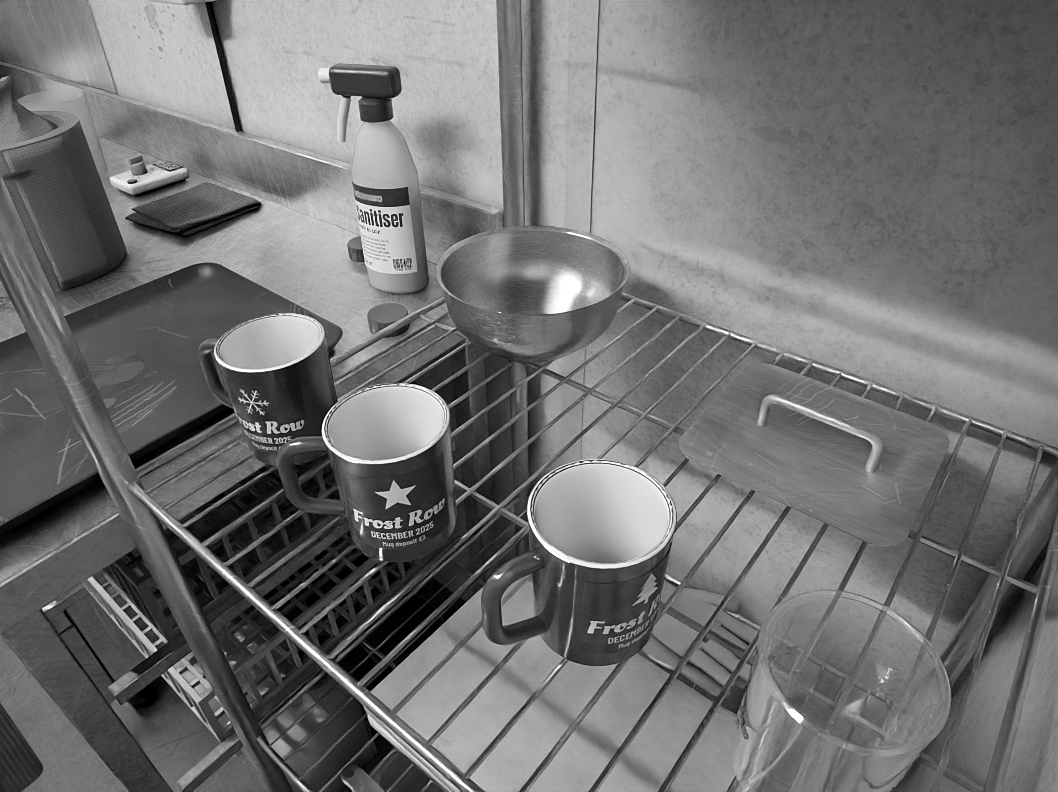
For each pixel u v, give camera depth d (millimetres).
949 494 666
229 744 891
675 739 735
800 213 629
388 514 440
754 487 517
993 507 644
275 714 801
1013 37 471
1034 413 581
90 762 1296
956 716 380
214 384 568
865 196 586
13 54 1629
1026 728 443
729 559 904
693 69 627
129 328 831
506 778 706
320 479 861
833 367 650
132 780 729
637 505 415
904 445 559
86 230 910
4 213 406
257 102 1083
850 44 538
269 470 549
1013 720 376
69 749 1315
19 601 550
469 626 852
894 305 615
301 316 549
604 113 707
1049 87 472
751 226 666
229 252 1003
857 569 780
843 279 633
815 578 826
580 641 392
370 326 813
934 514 687
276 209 1129
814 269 646
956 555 472
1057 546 474
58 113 928
